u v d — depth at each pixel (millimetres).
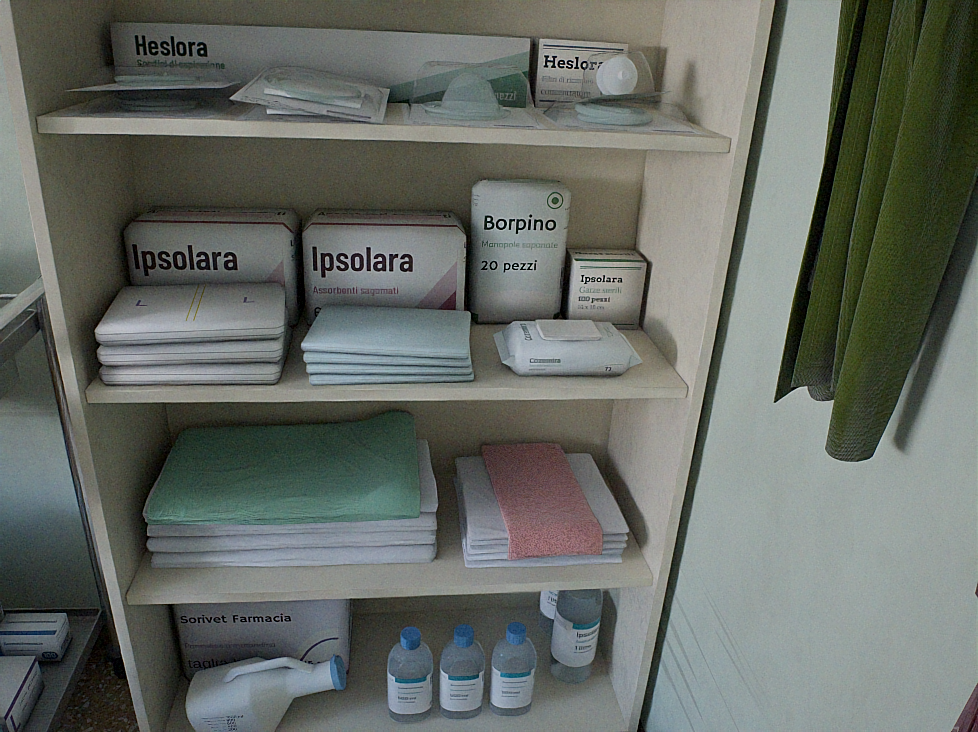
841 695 756
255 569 1171
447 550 1239
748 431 964
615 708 1377
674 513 1135
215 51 1021
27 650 1288
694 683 1133
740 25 891
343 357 999
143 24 996
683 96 1071
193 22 1072
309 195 1196
